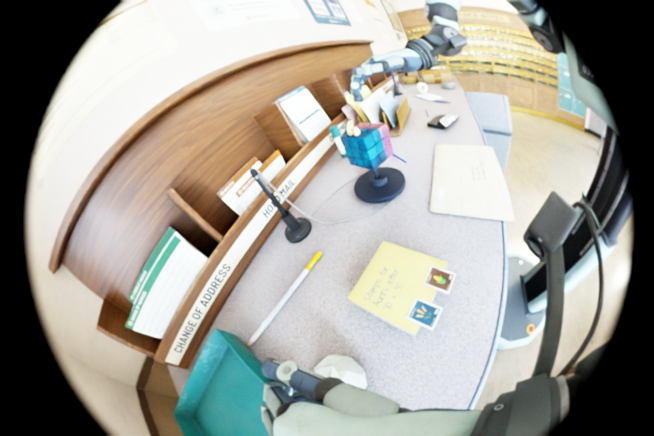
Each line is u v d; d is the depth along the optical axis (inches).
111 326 4.86
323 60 22.22
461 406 3.36
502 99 24.99
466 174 10.49
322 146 19.00
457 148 12.59
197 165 12.96
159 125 9.10
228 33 10.35
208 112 12.39
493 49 43.03
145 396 5.93
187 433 3.63
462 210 9.06
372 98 19.30
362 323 7.89
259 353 8.60
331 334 8.09
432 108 20.16
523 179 41.12
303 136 20.15
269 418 2.30
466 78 74.30
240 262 13.28
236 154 15.89
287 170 15.81
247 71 13.93
